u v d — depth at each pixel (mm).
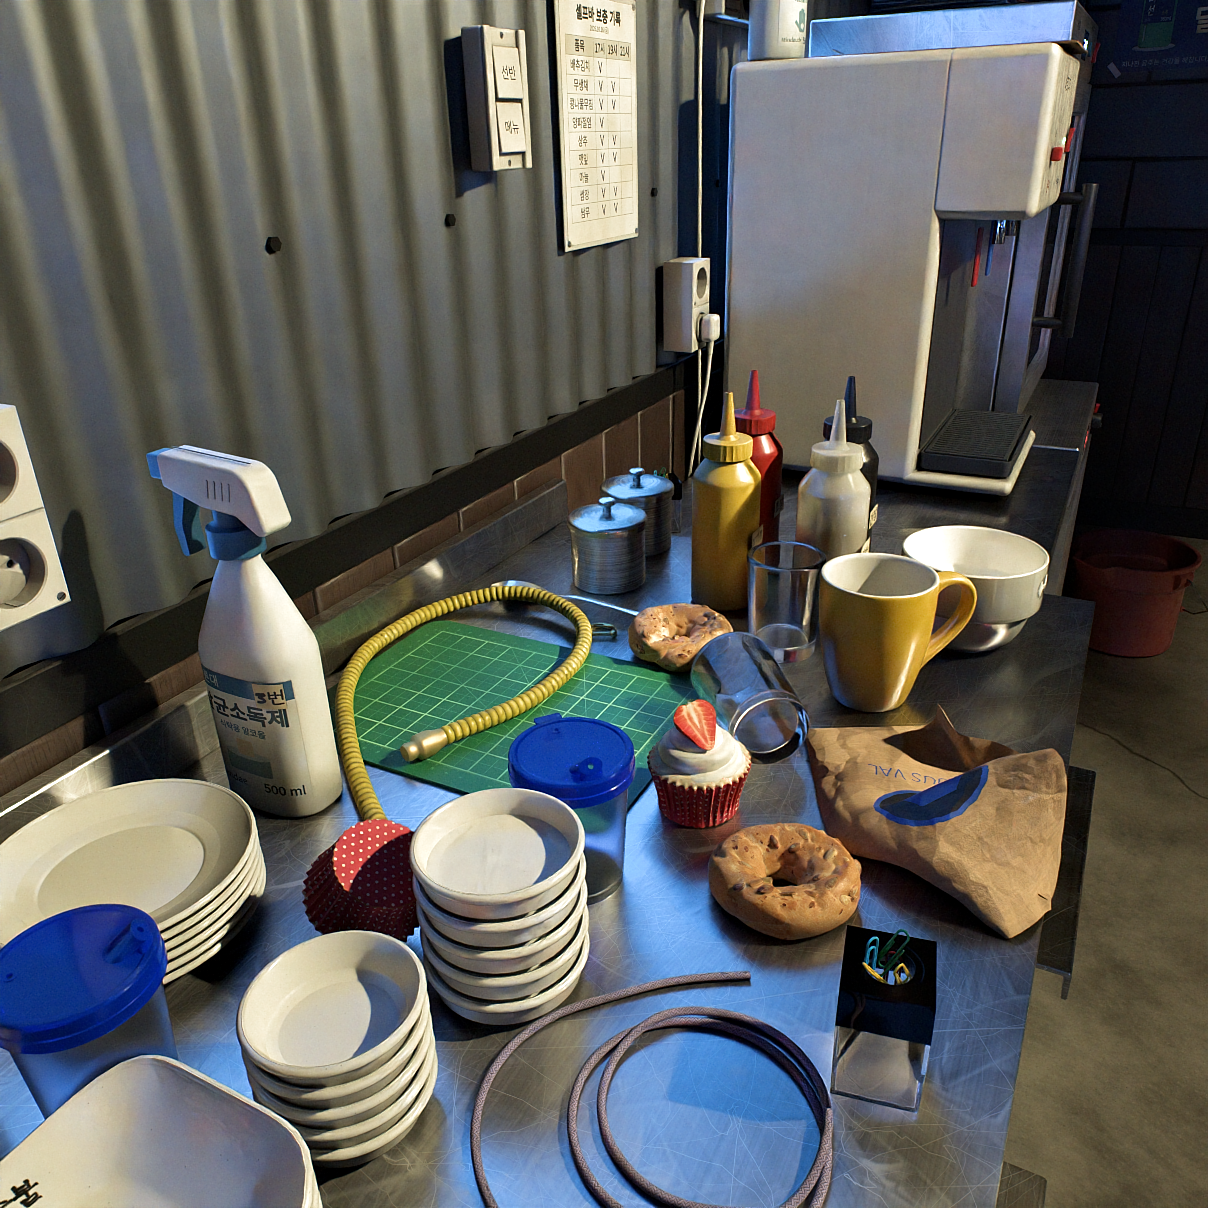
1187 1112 1393
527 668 854
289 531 829
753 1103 467
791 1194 427
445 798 692
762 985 532
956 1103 464
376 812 657
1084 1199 1284
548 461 1175
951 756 710
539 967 496
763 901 555
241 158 712
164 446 708
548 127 1063
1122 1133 1366
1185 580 2455
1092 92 2954
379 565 925
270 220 740
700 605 897
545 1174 438
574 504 1248
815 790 688
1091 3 2871
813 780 699
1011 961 542
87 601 664
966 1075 478
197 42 673
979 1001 518
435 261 931
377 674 852
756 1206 423
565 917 499
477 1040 505
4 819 611
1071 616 920
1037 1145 1354
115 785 680
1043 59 1123
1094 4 2869
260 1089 424
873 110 1223
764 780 701
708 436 913
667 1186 432
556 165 1082
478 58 894
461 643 900
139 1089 383
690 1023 507
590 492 1281
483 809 542
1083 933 1706
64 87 588
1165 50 2834
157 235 667
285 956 460
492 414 1062
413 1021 425
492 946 482
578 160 1103
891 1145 446
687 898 594
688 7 1305
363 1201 429
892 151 1231
